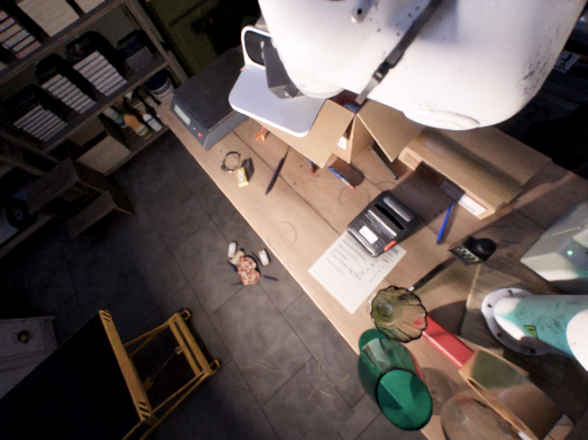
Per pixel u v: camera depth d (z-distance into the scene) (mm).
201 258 1567
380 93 118
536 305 354
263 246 1508
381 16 88
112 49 1744
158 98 1978
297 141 557
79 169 1606
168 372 1335
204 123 729
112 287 1624
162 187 1880
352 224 533
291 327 1292
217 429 1183
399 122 500
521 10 80
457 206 545
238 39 1875
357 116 483
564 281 422
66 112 1646
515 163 499
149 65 1654
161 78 1924
